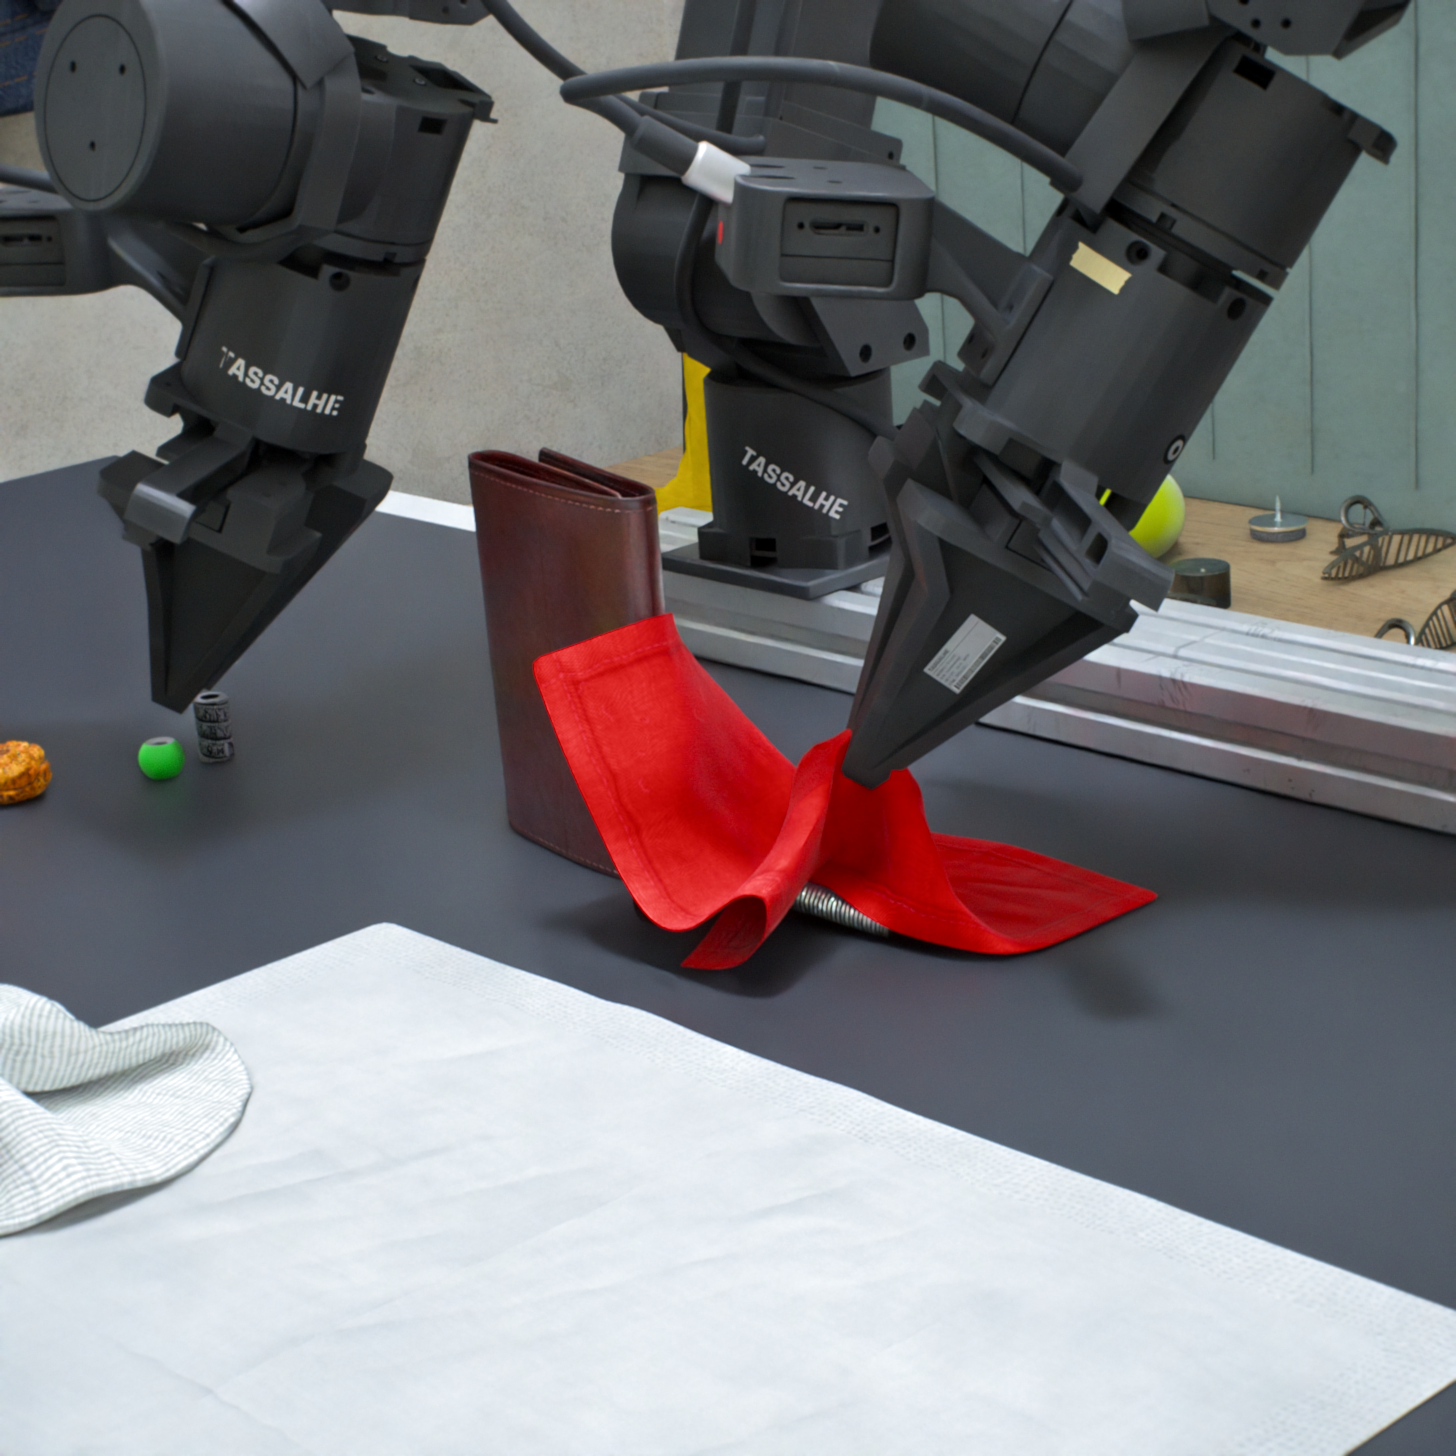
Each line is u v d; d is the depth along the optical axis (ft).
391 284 2.884
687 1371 1.950
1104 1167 2.186
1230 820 2.830
